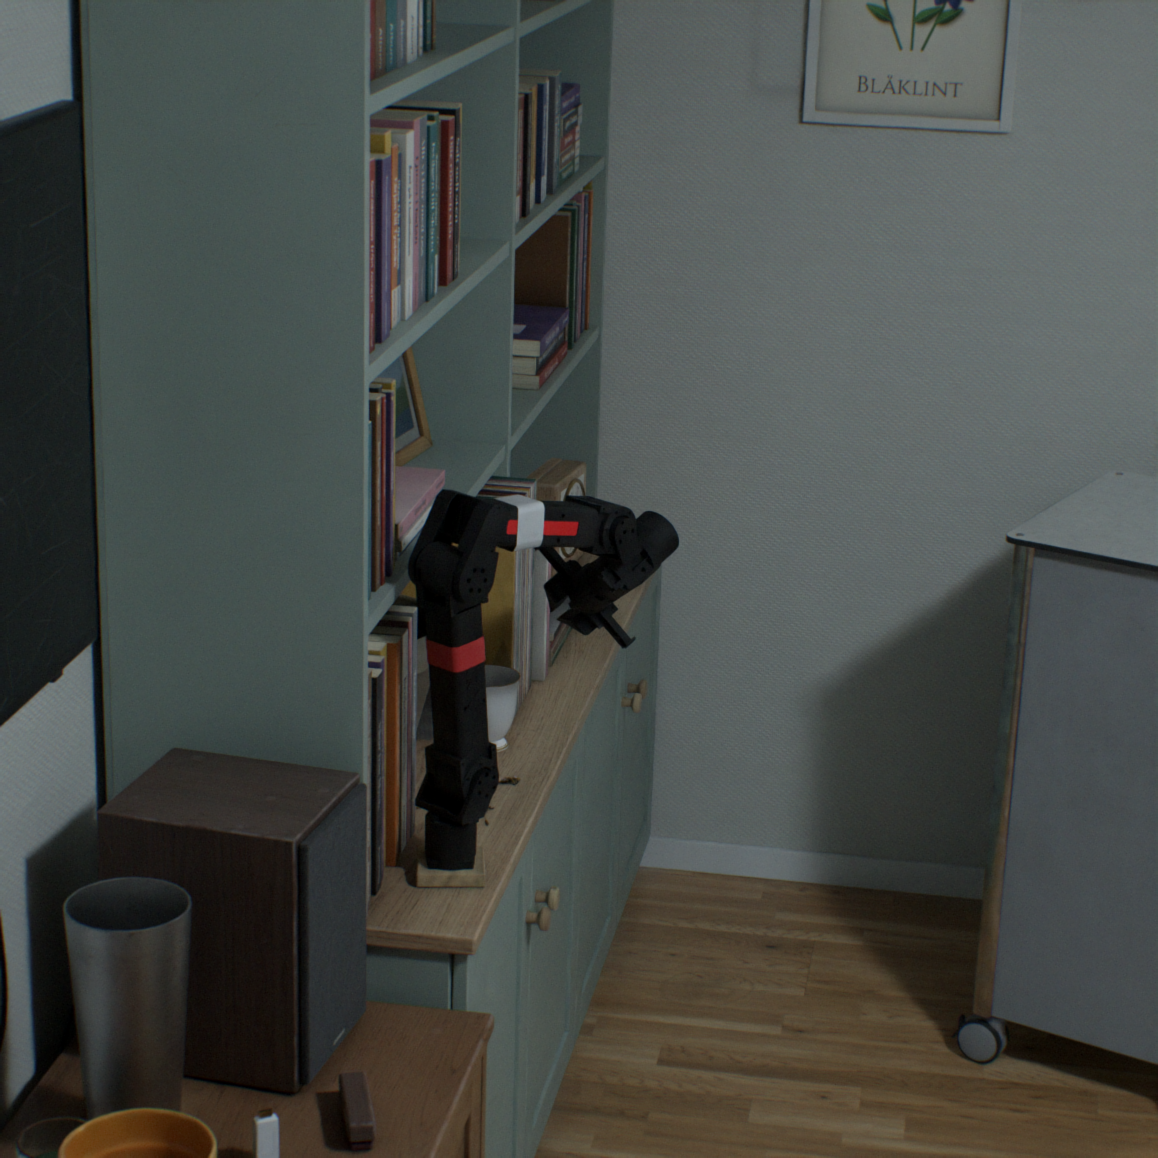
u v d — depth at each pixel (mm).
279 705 2779
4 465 2299
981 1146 3678
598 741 3807
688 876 4537
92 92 2593
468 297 3426
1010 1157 3652
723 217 4182
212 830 2557
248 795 2639
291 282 2623
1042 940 3796
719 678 4441
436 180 2996
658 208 4195
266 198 2599
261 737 2795
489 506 2823
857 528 4313
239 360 2659
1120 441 4192
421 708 3218
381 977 2866
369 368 2678
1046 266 4121
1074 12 3988
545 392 3778
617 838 4069
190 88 2575
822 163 4127
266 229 2609
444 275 3084
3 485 2301
